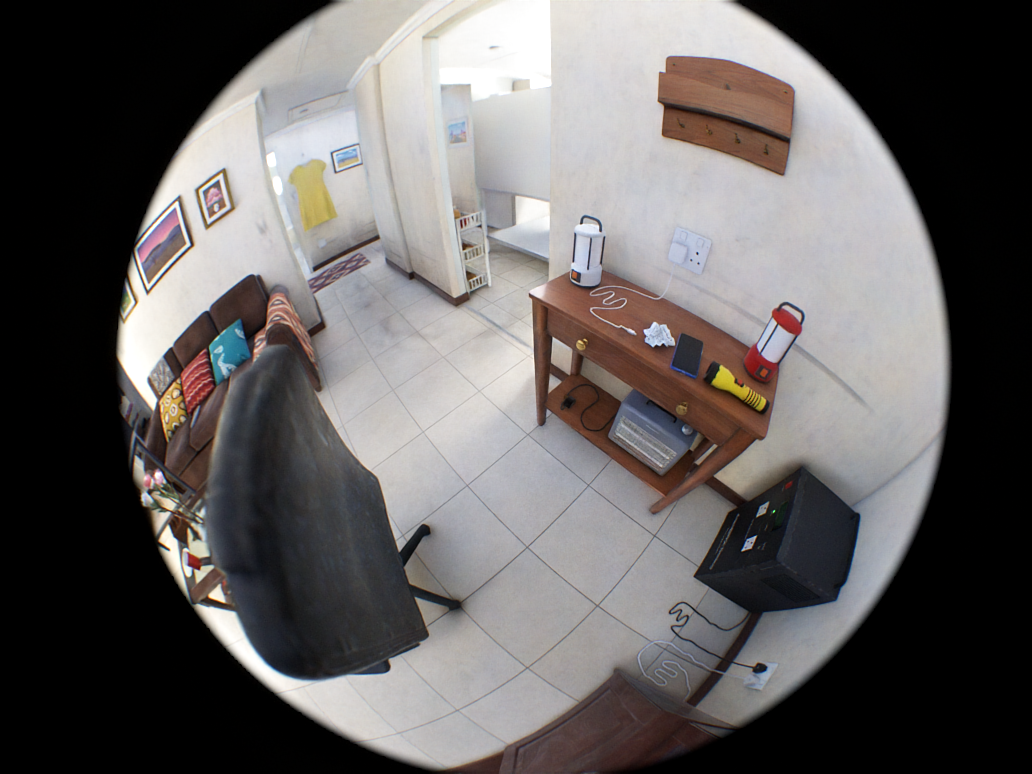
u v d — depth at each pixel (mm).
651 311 797
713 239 630
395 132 1390
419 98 1023
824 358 499
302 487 260
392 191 1887
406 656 596
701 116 413
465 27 787
